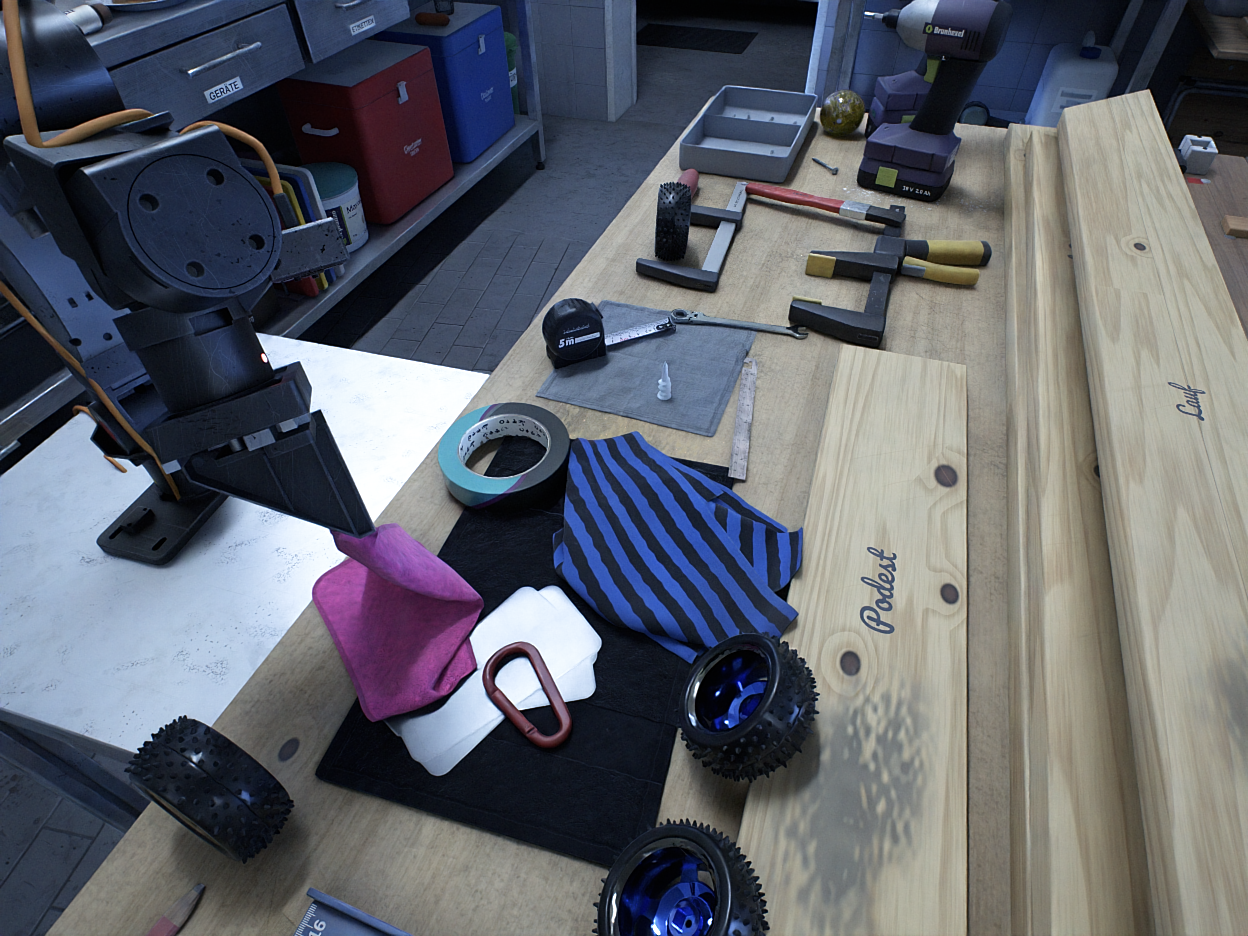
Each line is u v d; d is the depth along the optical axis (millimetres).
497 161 2581
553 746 446
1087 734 401
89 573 629
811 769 416
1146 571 444
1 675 561
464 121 2419
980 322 771
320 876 405
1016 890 386
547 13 3055
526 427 640
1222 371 580
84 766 831
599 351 732
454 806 426
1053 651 437
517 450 638
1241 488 491
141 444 582
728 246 894
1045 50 2543
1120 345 606
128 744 521
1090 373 612
